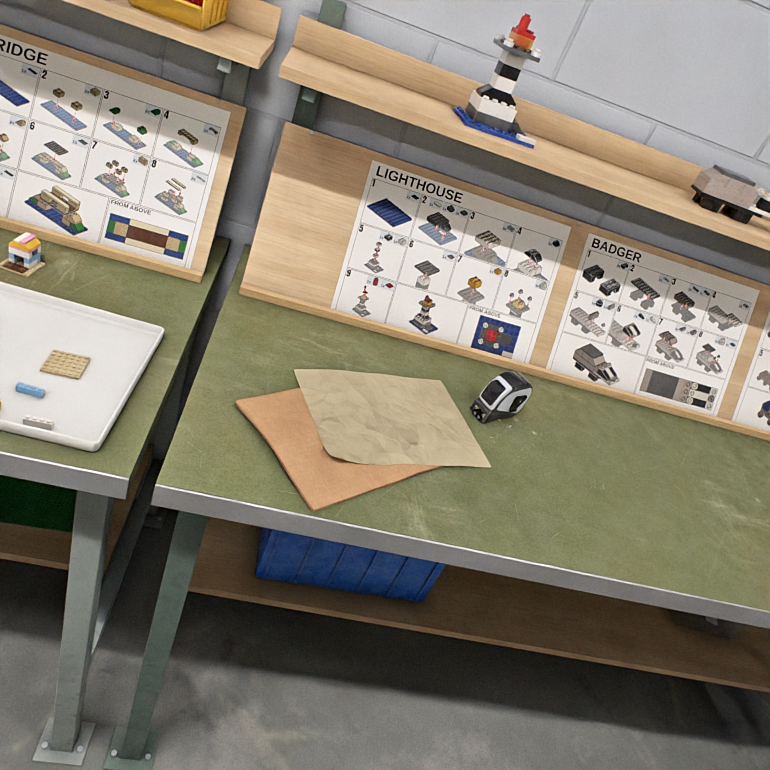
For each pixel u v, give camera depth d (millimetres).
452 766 1449
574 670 1777
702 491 1127
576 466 1058
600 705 1713
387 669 1589
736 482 1193
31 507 1352
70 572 904
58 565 1279
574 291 1274
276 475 813
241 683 1441
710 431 1329
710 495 1125
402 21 1084
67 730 1171
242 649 1506
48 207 1081
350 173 1163
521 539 870
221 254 1238
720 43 1117
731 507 1116
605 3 1076
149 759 1256
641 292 1301
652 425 1264
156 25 891
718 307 1338
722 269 1379
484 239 1226
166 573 911
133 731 1179
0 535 1279
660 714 1754
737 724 1815
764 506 1157
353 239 1181
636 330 1311
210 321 1421
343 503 813
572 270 1268
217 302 1393
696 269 1316
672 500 1072
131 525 1422
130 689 1353
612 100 1168
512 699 1639
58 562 1275
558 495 978
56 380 815
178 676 1407
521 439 1068
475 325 1247
